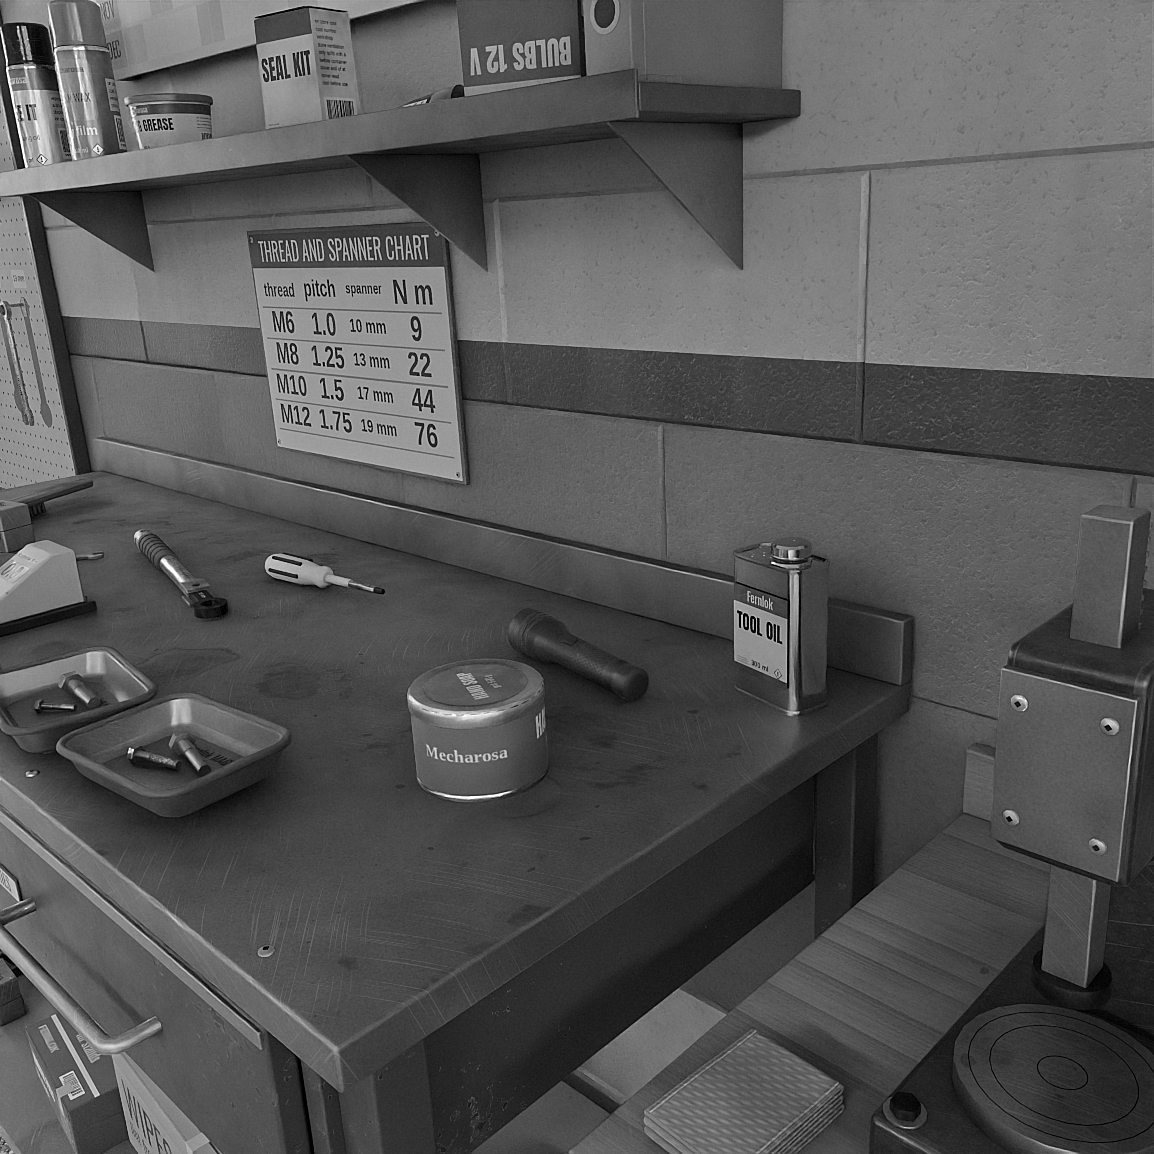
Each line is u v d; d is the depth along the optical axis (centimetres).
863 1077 67.6
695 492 109.9
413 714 81.7
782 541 90.9
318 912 69.4
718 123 93.3
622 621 115.4
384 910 69.2
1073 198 78.9
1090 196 78.1
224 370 168.3
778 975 76.8
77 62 143.6
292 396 155.4
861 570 98.8
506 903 69.2
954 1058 61.9
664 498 113.4
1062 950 57.3
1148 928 62.2
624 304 110.1
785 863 99.8
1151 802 51.9
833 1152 62.4
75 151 147.6
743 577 93.3
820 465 99.0
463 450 132.4
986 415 87.3
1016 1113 58.0
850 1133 63.6
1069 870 53.5
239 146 113.4
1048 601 87.6
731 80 86.1
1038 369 83.6
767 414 101.6
